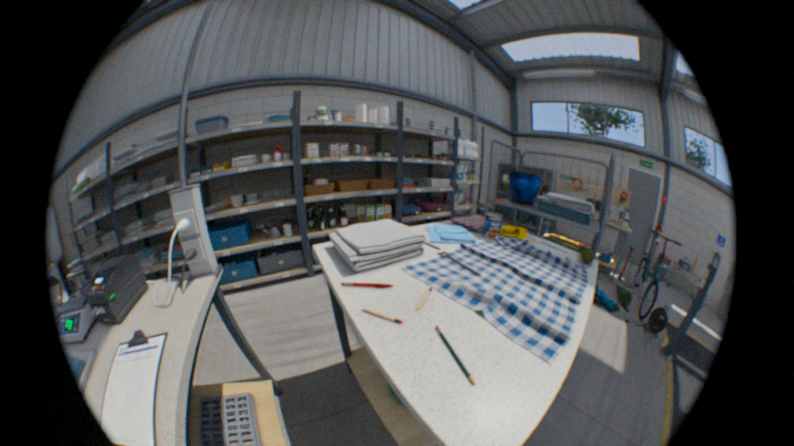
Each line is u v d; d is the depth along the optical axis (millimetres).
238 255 1957
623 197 1584
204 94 1162
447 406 206
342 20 1601
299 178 1735
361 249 550
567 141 3026
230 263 1919
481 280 522
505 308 385
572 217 812
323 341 1295
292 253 2012
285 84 1692
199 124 1029
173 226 1123
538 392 190
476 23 2001
